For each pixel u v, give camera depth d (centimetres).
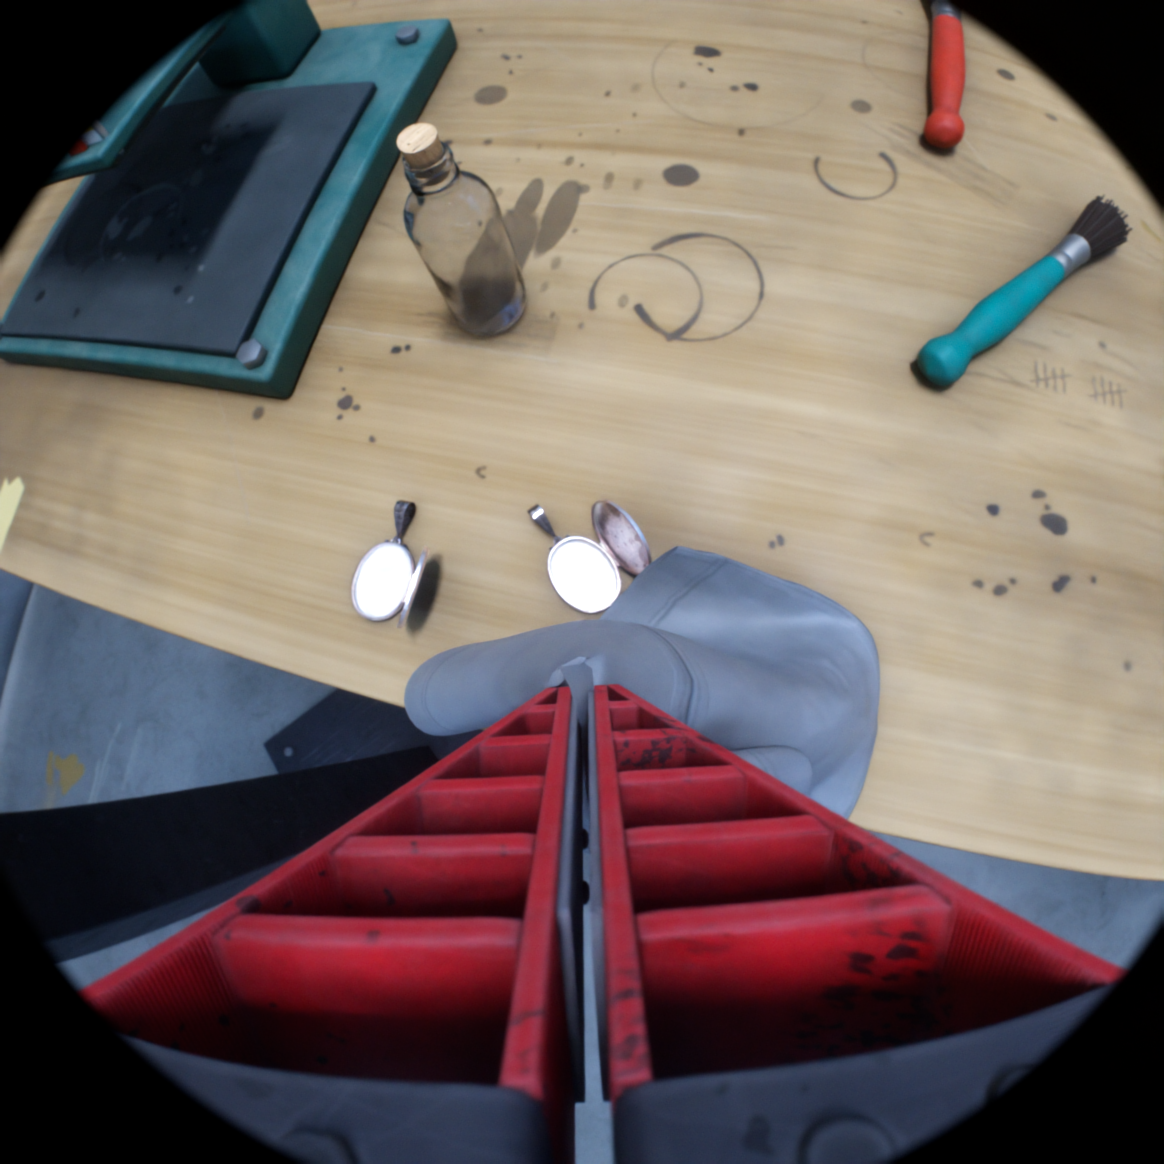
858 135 29.2
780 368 26.6
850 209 28.1
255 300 27.7
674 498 25.8
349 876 5.1
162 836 46.0
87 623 129.9
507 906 5.1
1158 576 22.5
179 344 27.8
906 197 28.0
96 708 124.6
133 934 43.7
